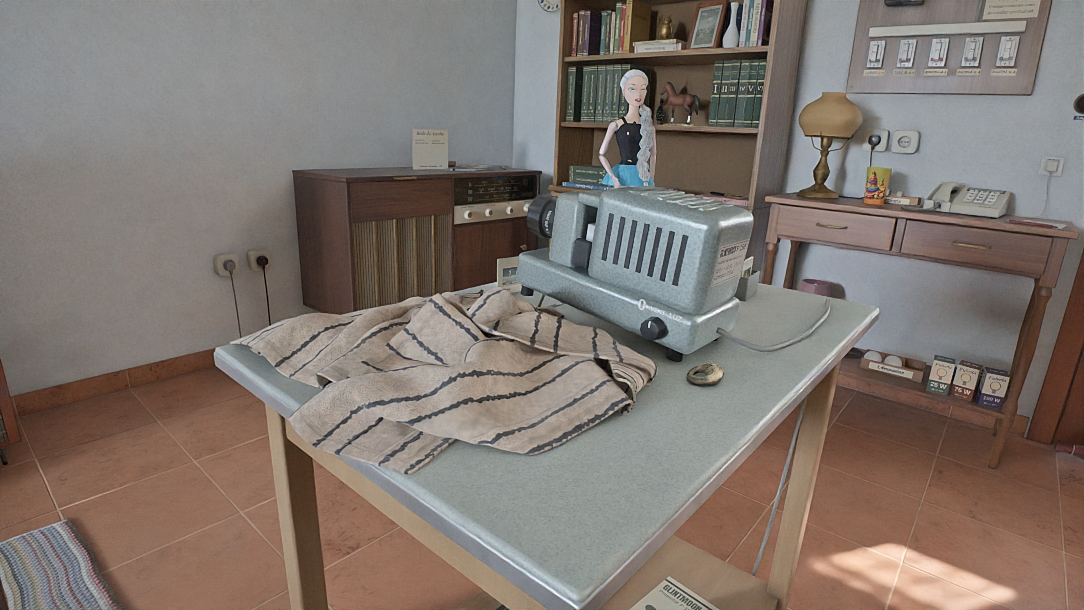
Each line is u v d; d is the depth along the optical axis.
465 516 0.320
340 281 2.238
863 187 2.163
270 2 2.136
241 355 0.526
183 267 2.108
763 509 1.532
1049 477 1.715
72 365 1.897
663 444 0.405
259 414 1.917
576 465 0.375
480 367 0.426
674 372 0.532
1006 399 1.815
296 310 2.498
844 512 1.528
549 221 0.663
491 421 0.399
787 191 2.353
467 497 0.337
